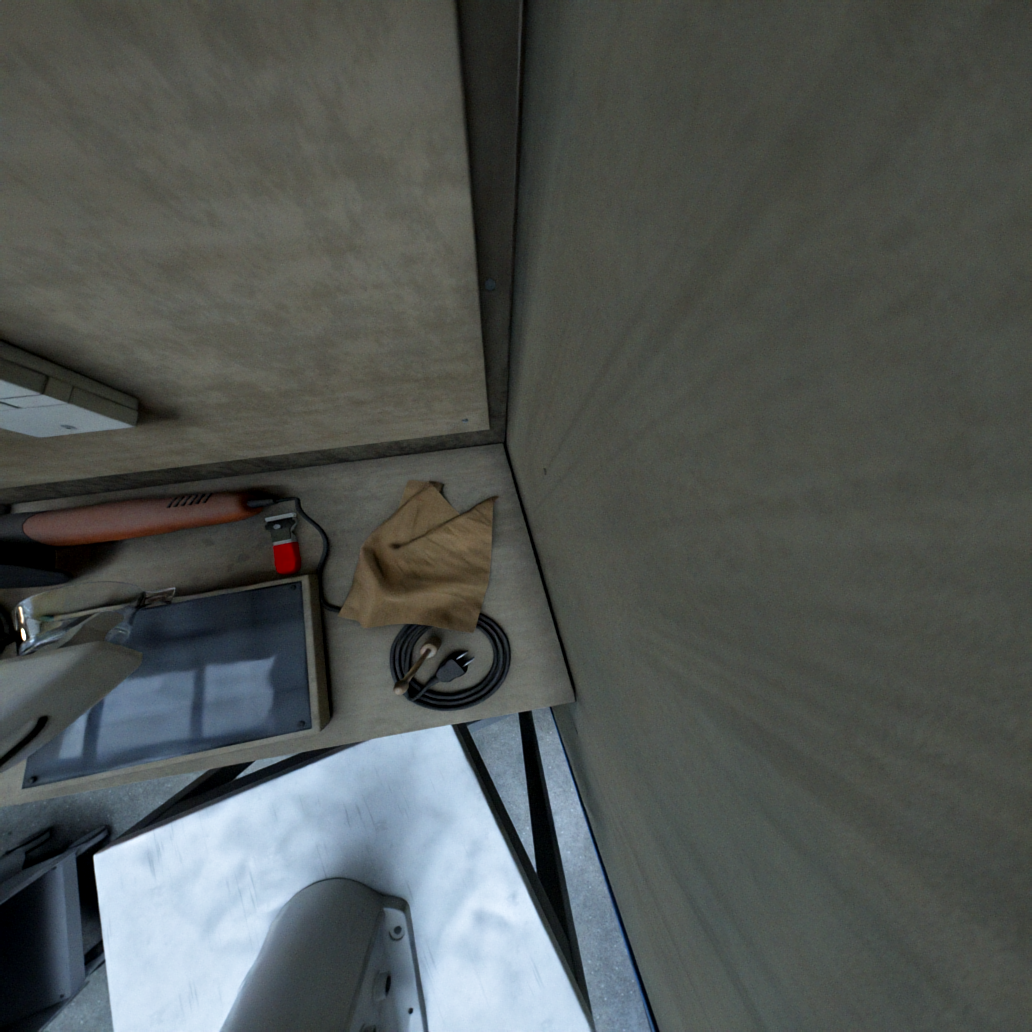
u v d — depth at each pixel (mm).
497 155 112
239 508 314
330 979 233
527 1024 265
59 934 734
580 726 342
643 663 112
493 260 151
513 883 295
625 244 65
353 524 355
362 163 102
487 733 978
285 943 252
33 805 901
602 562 130
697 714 83
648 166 54
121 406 188
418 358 201
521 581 335
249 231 116
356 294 149
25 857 862
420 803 315
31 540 288
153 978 271
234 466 352
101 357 163
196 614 296
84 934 813
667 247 54
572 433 128
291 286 140
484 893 292
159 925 282
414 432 312
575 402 116
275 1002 219
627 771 176
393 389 232
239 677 278
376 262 135
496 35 86
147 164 95
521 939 282
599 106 62
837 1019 58
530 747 637
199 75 80
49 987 705
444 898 291
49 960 720
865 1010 51
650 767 133
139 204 104
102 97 81
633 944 345
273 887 292
